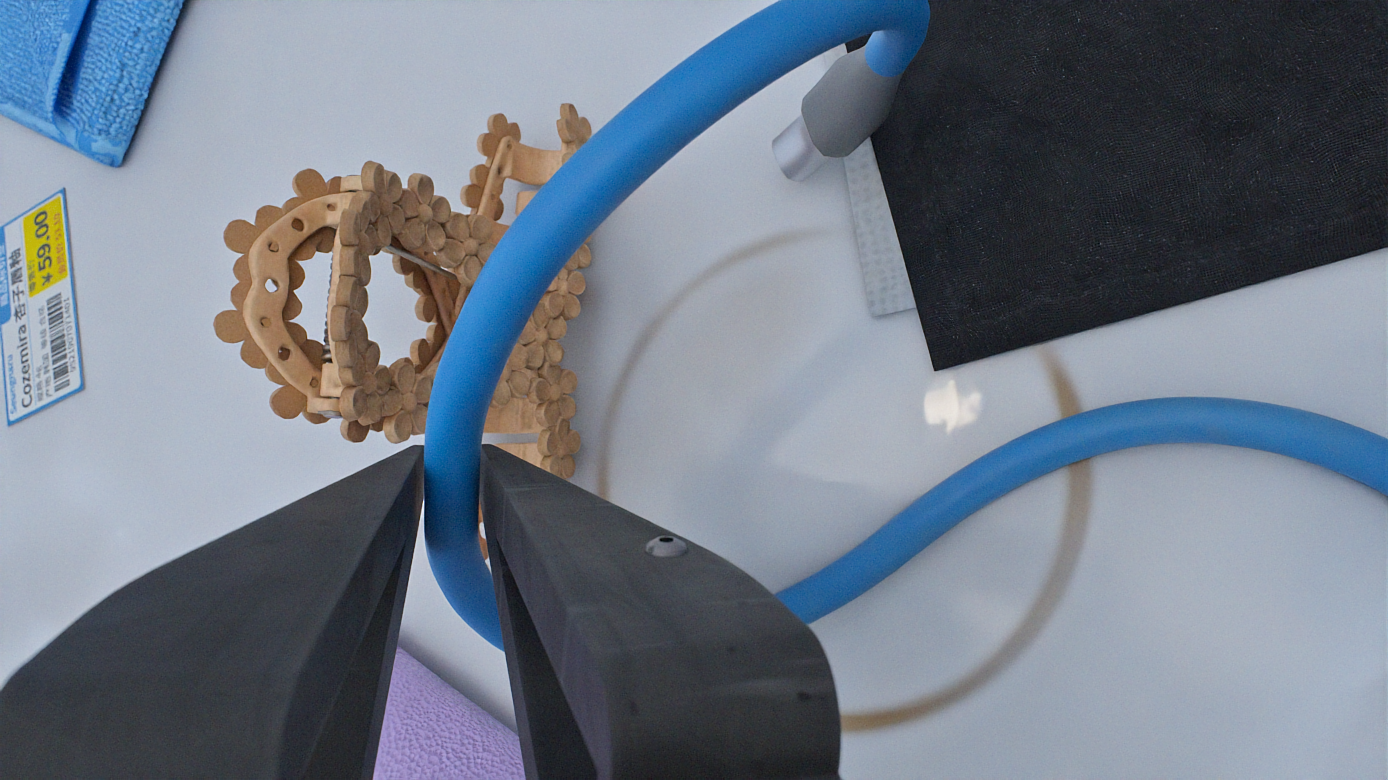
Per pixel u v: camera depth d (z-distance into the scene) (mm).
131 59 274
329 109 252
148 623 73
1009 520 170
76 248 289
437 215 169
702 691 72
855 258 188
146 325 271
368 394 150
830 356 187
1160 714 156
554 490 117
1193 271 161
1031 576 167
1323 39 155
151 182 278
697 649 75
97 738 61
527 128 225
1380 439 143
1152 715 156
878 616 177
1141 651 158
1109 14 171
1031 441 162
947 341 176
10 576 282
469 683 211
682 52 210
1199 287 160
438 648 215
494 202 211
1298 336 155
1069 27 174
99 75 274
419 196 165
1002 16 179
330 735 101
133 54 273
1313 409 153
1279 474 154
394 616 117
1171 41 166
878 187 186
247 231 149
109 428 272
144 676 65
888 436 180
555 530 102
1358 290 152
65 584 271
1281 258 156
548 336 188
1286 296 156
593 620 80
